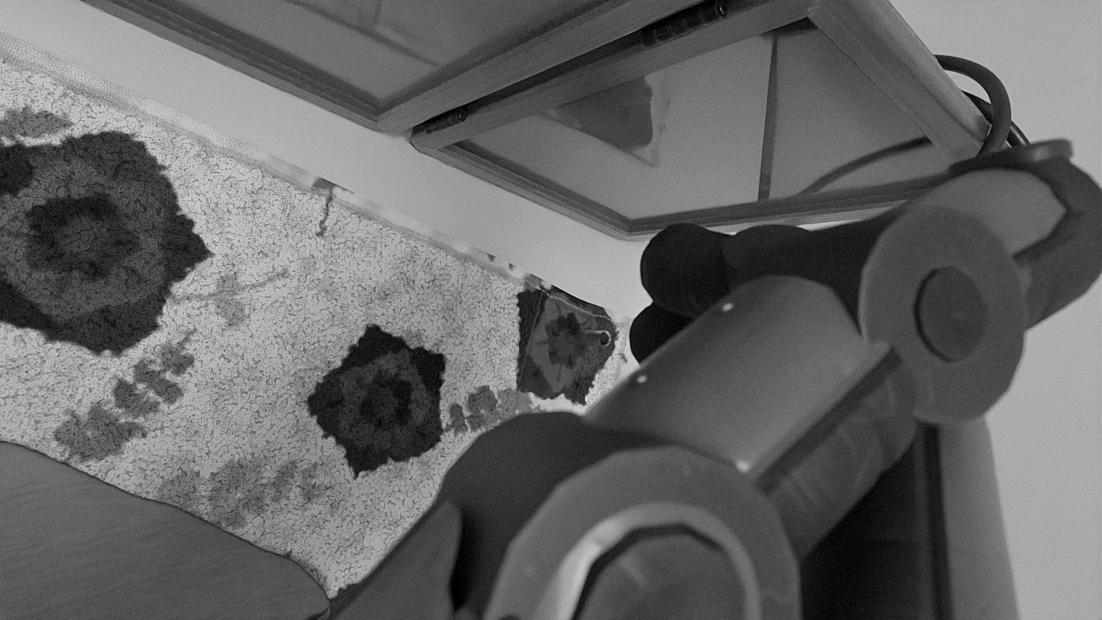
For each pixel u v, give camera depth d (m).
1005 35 0.399
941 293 0.054
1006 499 0.324
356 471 0.271
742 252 0.101
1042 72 0.373
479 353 0.310
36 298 0.206
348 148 0.275
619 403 0.053
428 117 0.256
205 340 0.236
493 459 0.053
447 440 0.299
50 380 0.208
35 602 0.202
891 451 0.054
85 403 0.214
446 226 0.305
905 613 0.053
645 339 0.126
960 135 0.198
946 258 0.055
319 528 0.261
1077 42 0.367
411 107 0.250
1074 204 0.063
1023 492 0.320
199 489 0.234
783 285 0.056
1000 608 0.055
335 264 0.267
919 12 0.449
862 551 0.059
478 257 0.311
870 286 0.052
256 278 0.247
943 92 0.181
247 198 0.246
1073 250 0.062
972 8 0.422
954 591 0.054
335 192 0.267
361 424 0.273
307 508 0.258
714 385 0.050
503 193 0.326
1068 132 0.353
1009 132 0.217
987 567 0.057
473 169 0.304
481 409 0.311
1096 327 0.317
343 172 0.274
